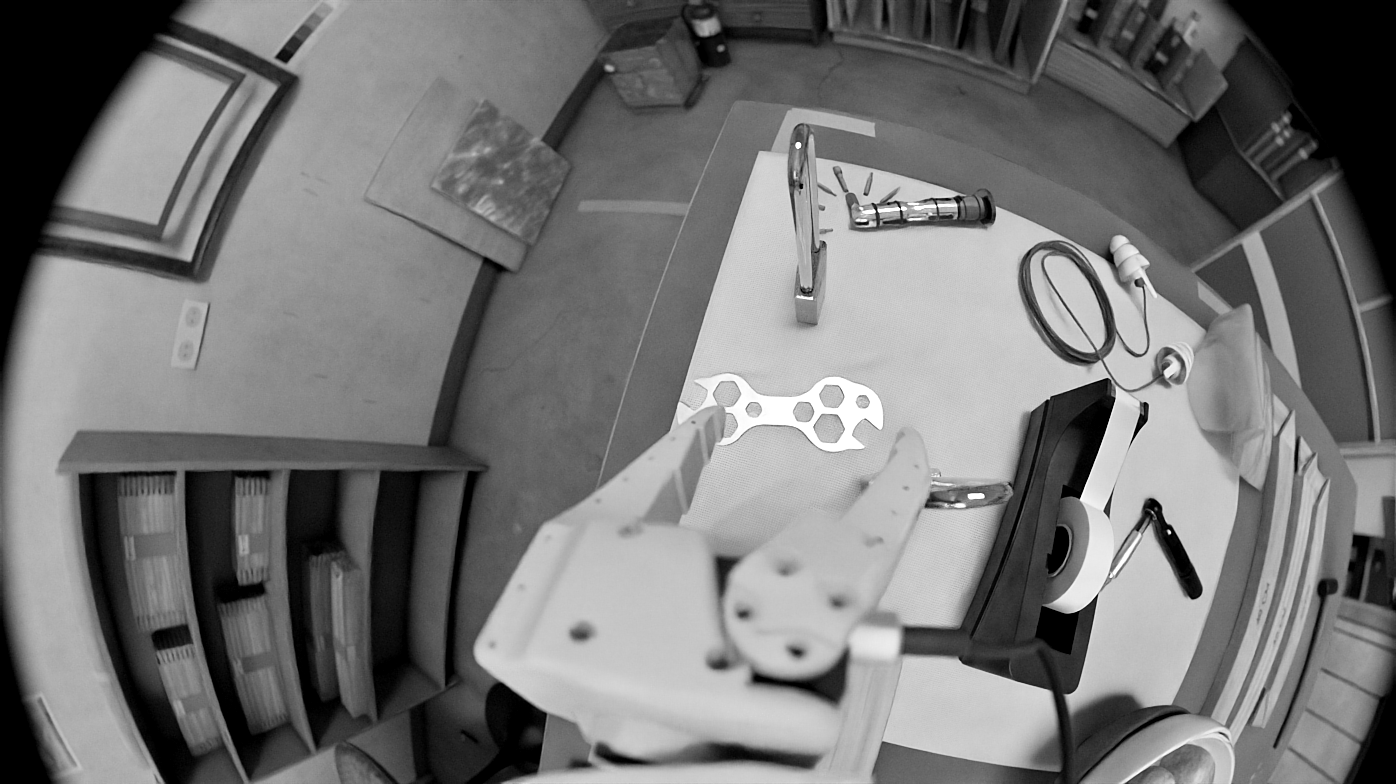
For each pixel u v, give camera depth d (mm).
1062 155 793
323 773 975
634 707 53
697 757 56
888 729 236
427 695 1322
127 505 249
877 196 225
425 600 1388
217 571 590
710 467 260
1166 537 165
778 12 853
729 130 251
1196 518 161
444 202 966
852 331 236
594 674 52
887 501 87
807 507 247
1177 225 640
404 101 640
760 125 244
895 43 875
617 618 58
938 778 226
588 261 1280
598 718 64
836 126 229
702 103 1150
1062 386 198
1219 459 150
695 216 261
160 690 320
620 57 890
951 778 223
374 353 1021
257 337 600
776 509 252
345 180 639
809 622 54
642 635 56
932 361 223
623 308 1248
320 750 778
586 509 93
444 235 1040
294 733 757
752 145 247
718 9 892
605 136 1259
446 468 1205
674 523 109
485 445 1411
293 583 883
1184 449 165
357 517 964
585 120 1285
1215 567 152
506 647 64
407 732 1518
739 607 61
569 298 1301
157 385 326
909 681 232
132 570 260
